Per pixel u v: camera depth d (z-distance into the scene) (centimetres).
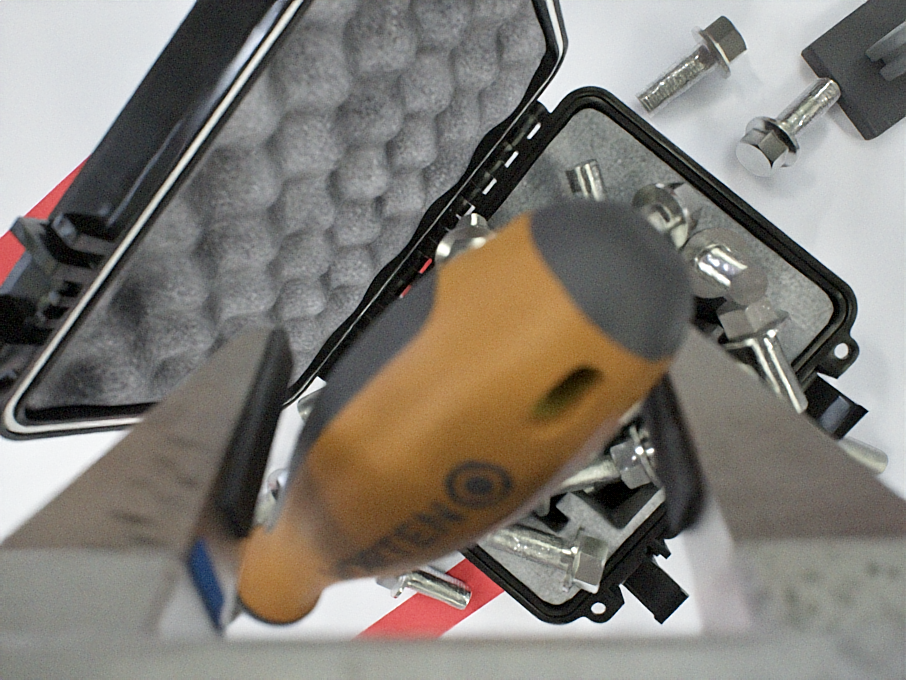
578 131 32.5
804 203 37.6
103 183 18.0
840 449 7.8
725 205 31.7
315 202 24.4
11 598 6.6
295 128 21.7
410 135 27.1
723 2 37.2
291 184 23.7
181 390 9.3
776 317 29.9
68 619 6.4
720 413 8.3
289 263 26.6
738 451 7.8
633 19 37.9
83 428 22.0
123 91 42.0
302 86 19.9
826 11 36.6
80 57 42.1
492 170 32.5
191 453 8.3
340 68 20.1
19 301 18.6
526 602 34.7
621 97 38.3
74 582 6.7
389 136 24.4
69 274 16.9
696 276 30.8
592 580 31.5
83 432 22.0
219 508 8.2
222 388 9.3
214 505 8.0
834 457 7.7
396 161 27.2
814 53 35.8
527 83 30.8
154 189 17.1
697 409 8.4
